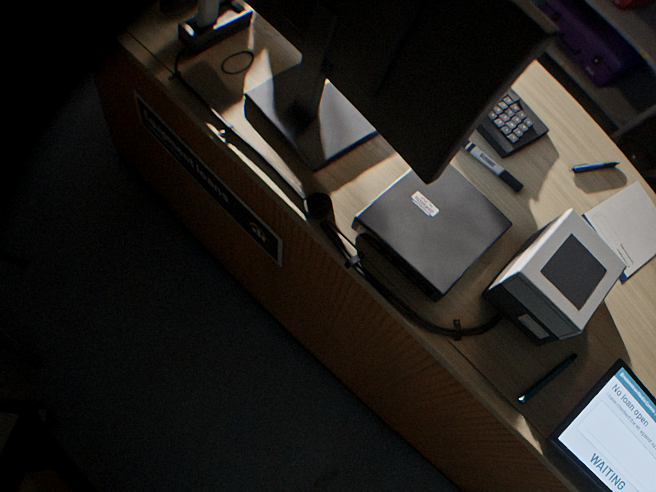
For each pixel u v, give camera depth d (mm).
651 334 903
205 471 1240
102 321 997
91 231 907
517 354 759
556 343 795
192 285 1163
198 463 1227
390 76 404
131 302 1050
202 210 821
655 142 1379
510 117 700
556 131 770
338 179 586
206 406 1231
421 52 354
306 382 1397
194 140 528
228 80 453
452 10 290
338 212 594
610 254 687
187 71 404
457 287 699
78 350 956
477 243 667
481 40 312
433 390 879
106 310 1000
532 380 775
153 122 526
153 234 1054
